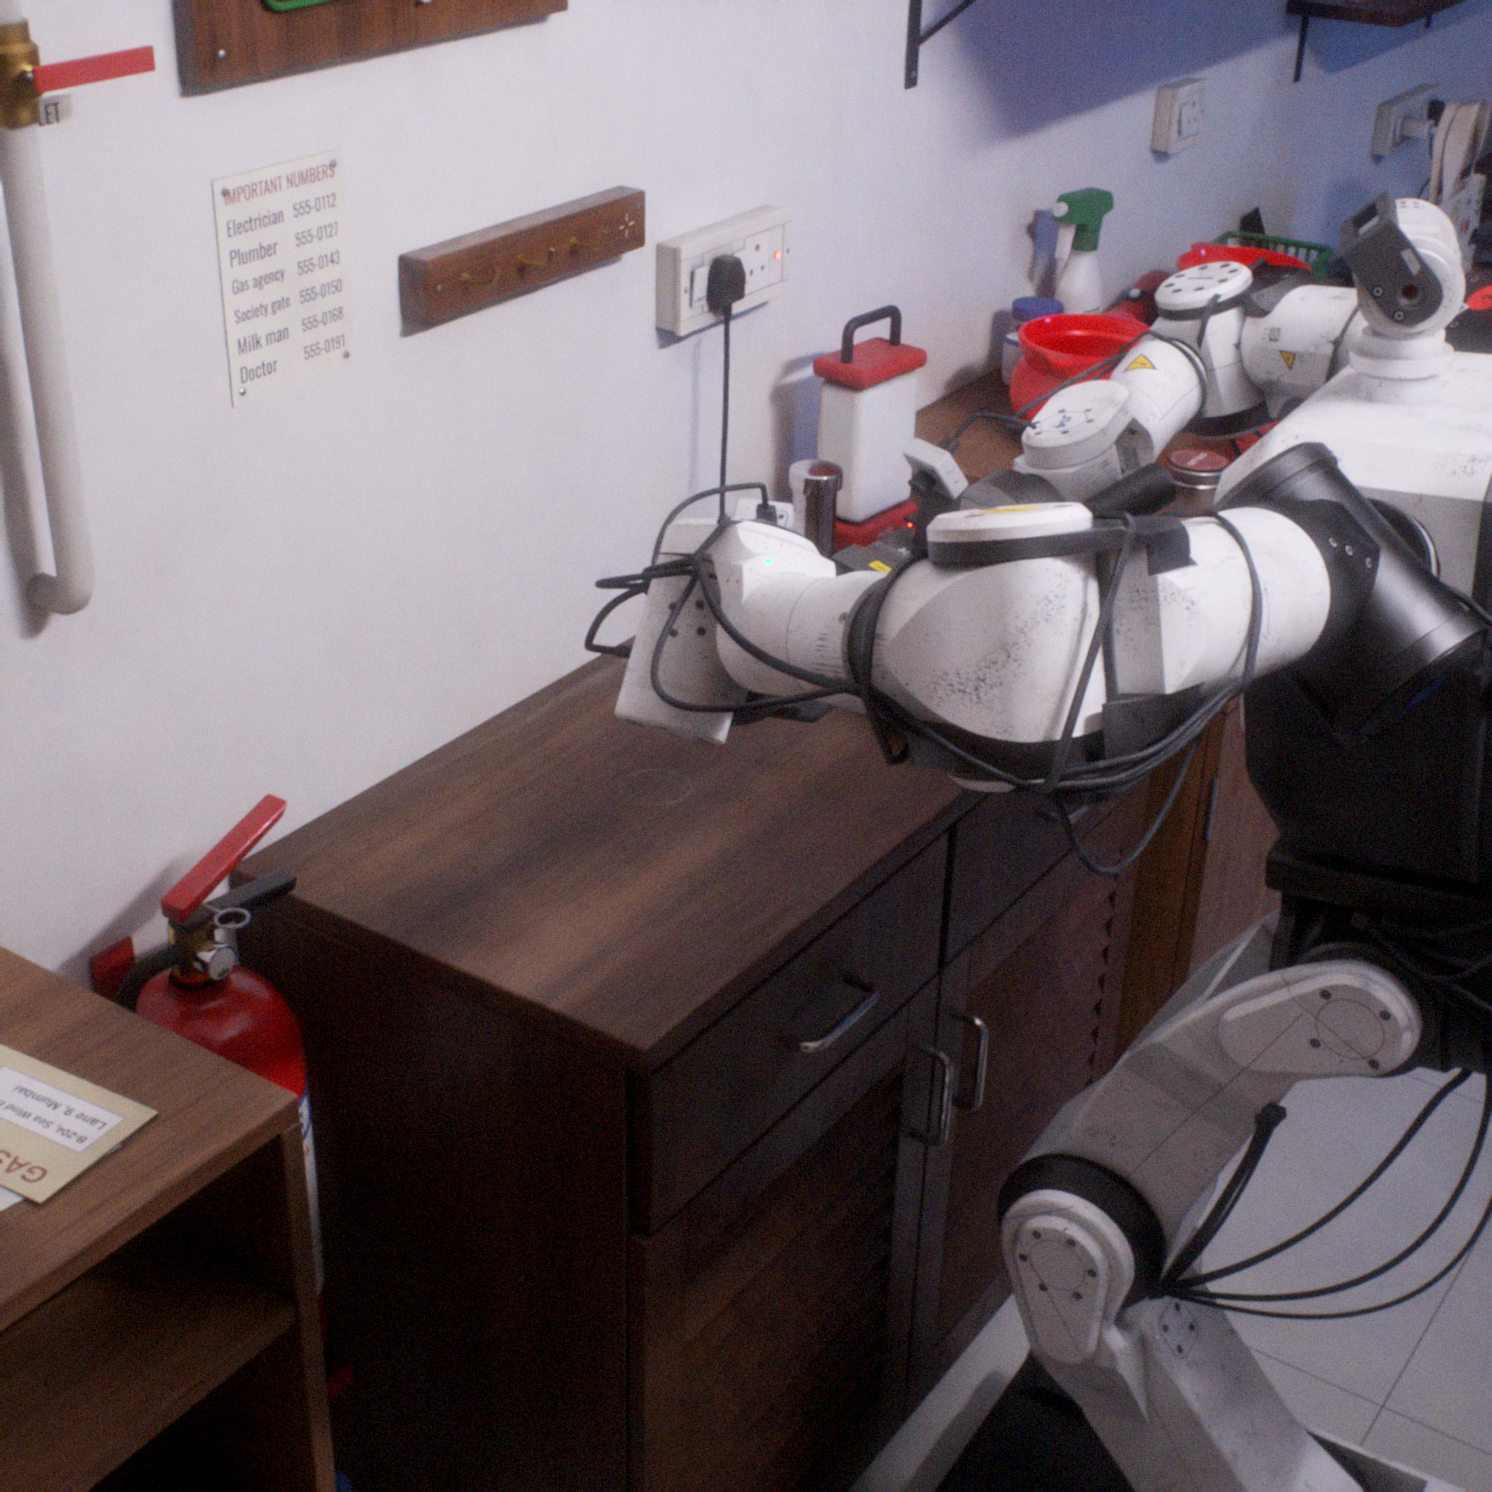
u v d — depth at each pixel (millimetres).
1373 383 1356
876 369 2129
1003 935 2054
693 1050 1593
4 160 1320
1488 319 1495
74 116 1403
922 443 1485
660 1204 1621
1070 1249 1677
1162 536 1002
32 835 1553
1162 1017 1719
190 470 1579
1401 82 3627
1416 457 1271
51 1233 1234
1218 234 3132
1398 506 1272
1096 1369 1731
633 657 1212
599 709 1994
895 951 1851
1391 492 1269
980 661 988
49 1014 1421
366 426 1724
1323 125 3369
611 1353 1697
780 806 1843
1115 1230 1668
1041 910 2121
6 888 1547
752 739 1949
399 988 1670
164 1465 1593
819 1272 1937
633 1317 1665
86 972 1638
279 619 1704
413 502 1799
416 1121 1725
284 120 1557
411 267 1692
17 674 1498
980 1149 2173
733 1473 1885
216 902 1597
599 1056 1567
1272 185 3258
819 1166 1858
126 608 1565
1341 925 1505
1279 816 1433
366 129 1628
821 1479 2078
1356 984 1461
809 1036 1755
